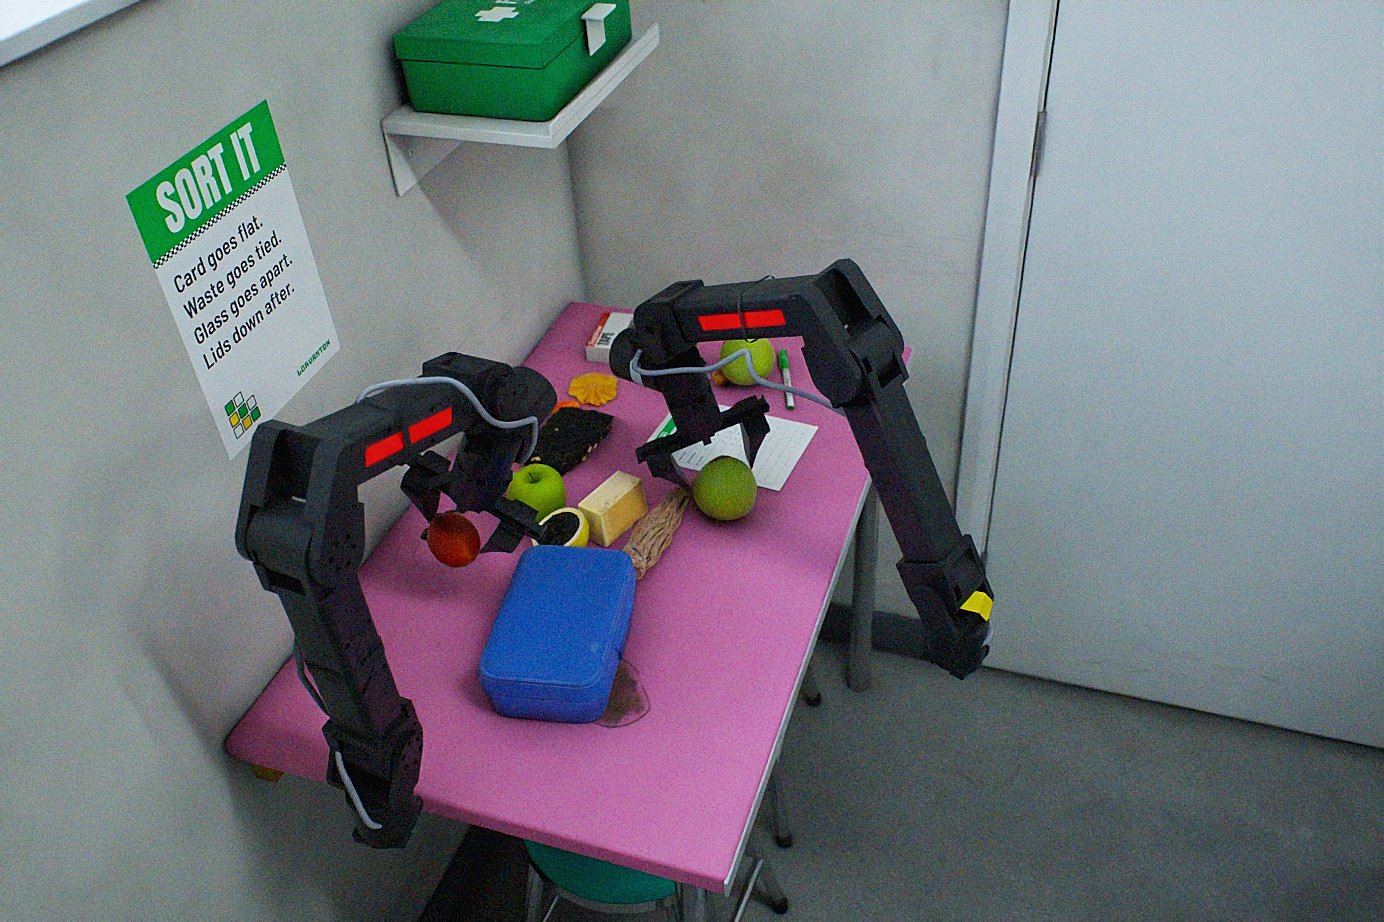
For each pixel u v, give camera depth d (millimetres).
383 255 1421
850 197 1754
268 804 1377
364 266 1388
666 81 1737
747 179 1791
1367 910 1838
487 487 1212
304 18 1216
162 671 1170
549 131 1304
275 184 1213
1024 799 2026
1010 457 1944
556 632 1271
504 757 1237
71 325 996
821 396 1711
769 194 1794
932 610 1237
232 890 1338
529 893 1594
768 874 1804
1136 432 1839
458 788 1209
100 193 1002
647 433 1664
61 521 1019
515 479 1494
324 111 1271
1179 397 1779
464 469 1198
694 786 1196
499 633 1274
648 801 1185
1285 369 1698
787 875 1937
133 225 1043
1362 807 1980
